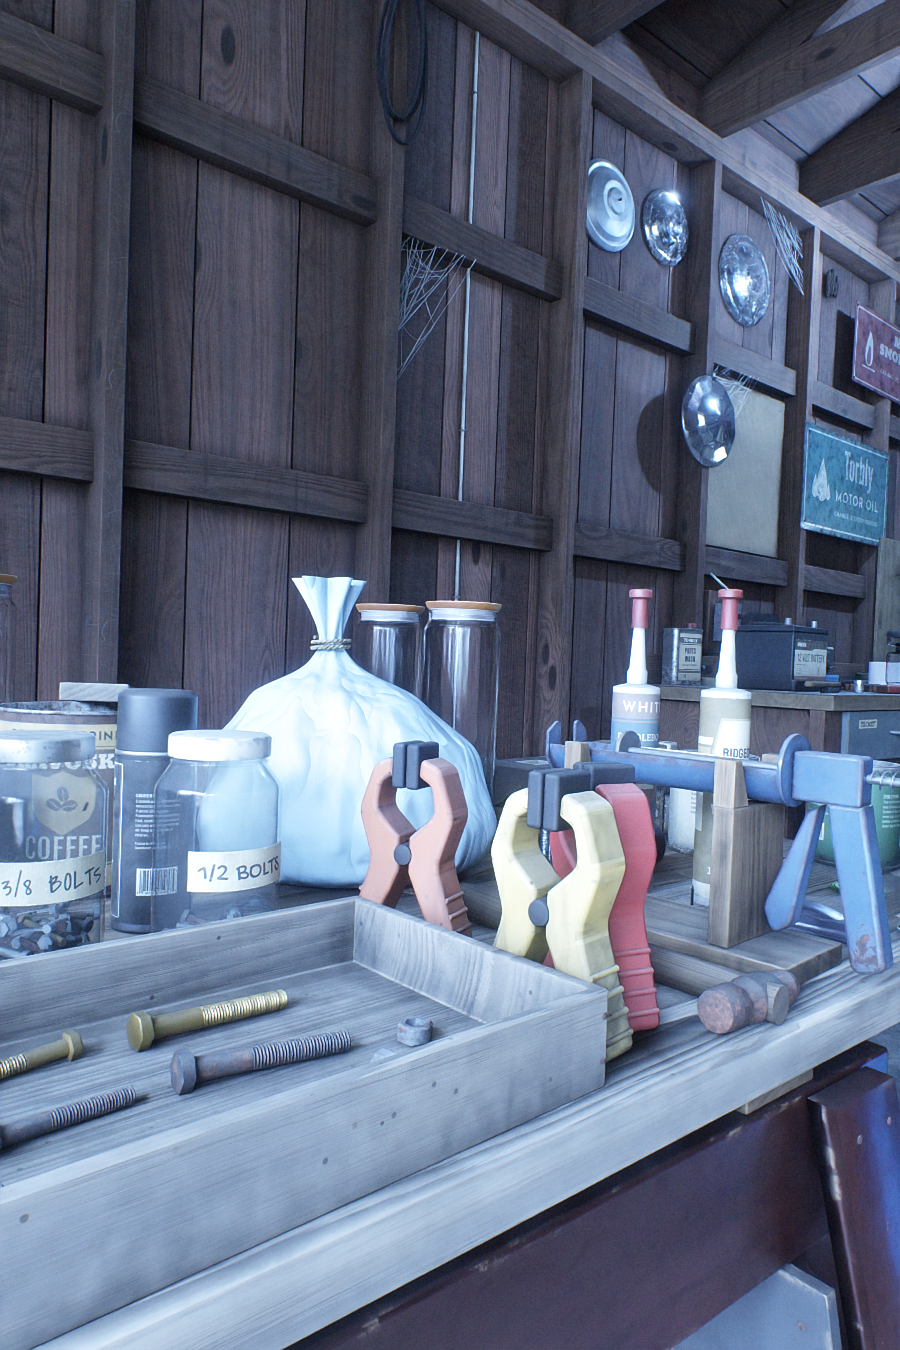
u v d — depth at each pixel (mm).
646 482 2782
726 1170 573
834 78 2506
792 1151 625
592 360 2599
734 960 692
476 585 2346
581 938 544
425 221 2131
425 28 2017
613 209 2557
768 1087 585
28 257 1618
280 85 1924
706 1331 675
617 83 2480
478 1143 440
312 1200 376
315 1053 502
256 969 616
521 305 2409
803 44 2572
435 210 2149
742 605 3157
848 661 3677
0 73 1560
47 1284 305
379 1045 528
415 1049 418
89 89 1629
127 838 742
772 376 3131
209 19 1817
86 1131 423
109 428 1634
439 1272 432
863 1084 655
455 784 714
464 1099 432
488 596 2375
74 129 1659
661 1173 530
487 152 2306
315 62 1975
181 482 1772
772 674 2444
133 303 1743
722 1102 550
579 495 2588
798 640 2419
